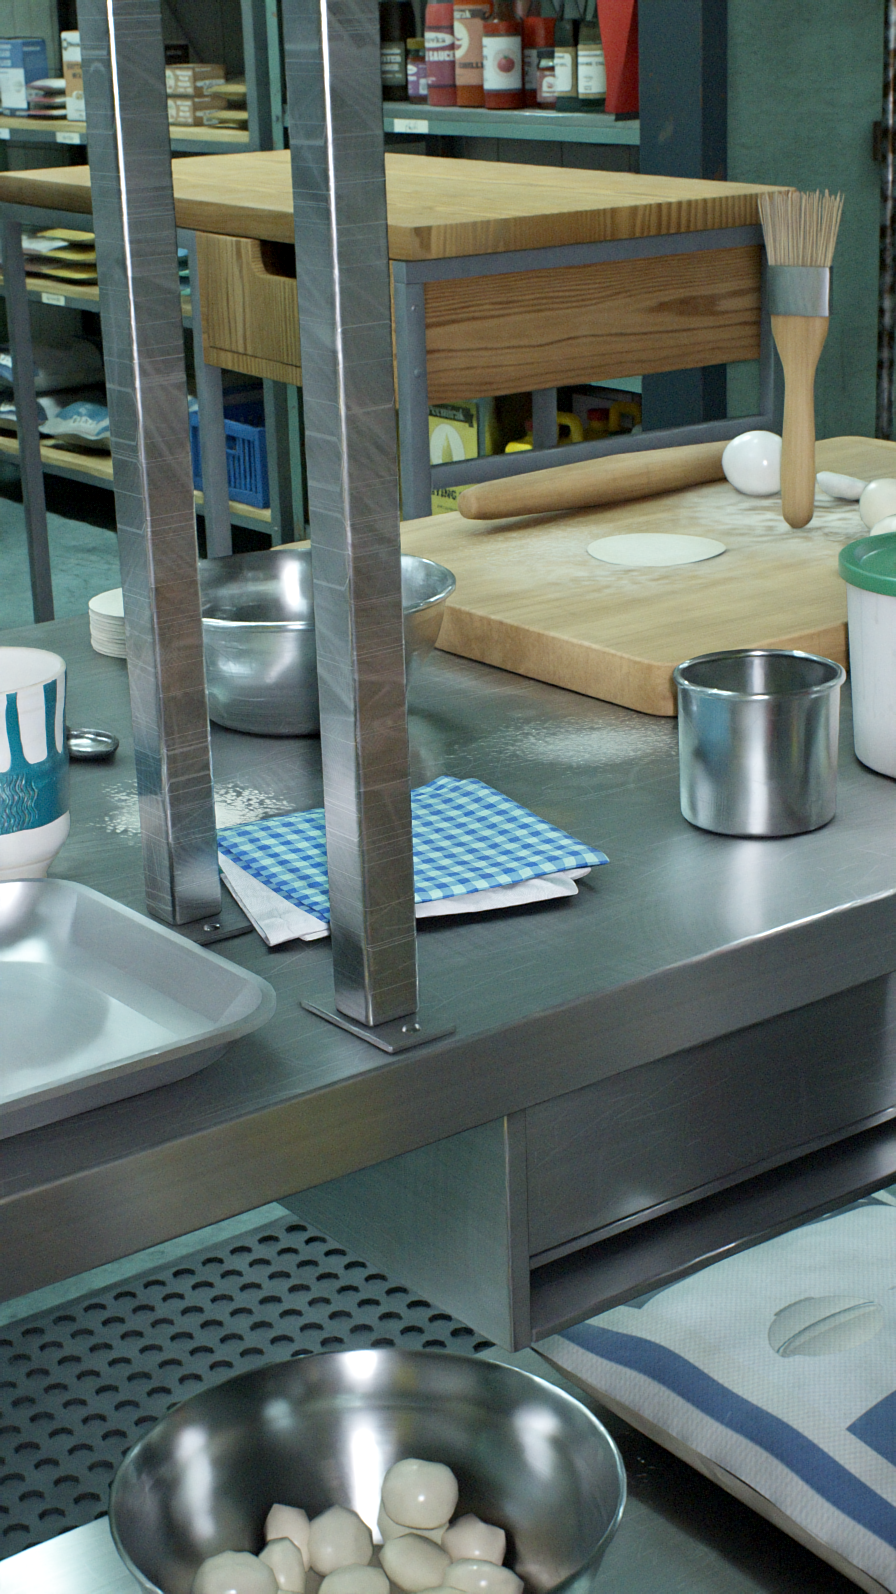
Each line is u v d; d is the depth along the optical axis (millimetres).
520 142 4975
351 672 899
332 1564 1636
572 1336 1801
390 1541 1629
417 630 1298
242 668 1276
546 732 1308
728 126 3326
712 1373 1704
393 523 893
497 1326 1089
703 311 2751
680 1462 1774
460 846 1107
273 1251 2520
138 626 1016
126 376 980
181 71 5192
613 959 1010
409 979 948
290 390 4996
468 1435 1688
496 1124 1055
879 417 3526
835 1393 1648
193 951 967
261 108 4878
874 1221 1853
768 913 1052
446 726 1324
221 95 5068
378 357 872
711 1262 1151
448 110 4409
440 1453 1693
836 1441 1615
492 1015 961
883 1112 1250
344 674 902
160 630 1010
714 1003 1022
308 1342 2352
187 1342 2370
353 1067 920
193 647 1021
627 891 1083
